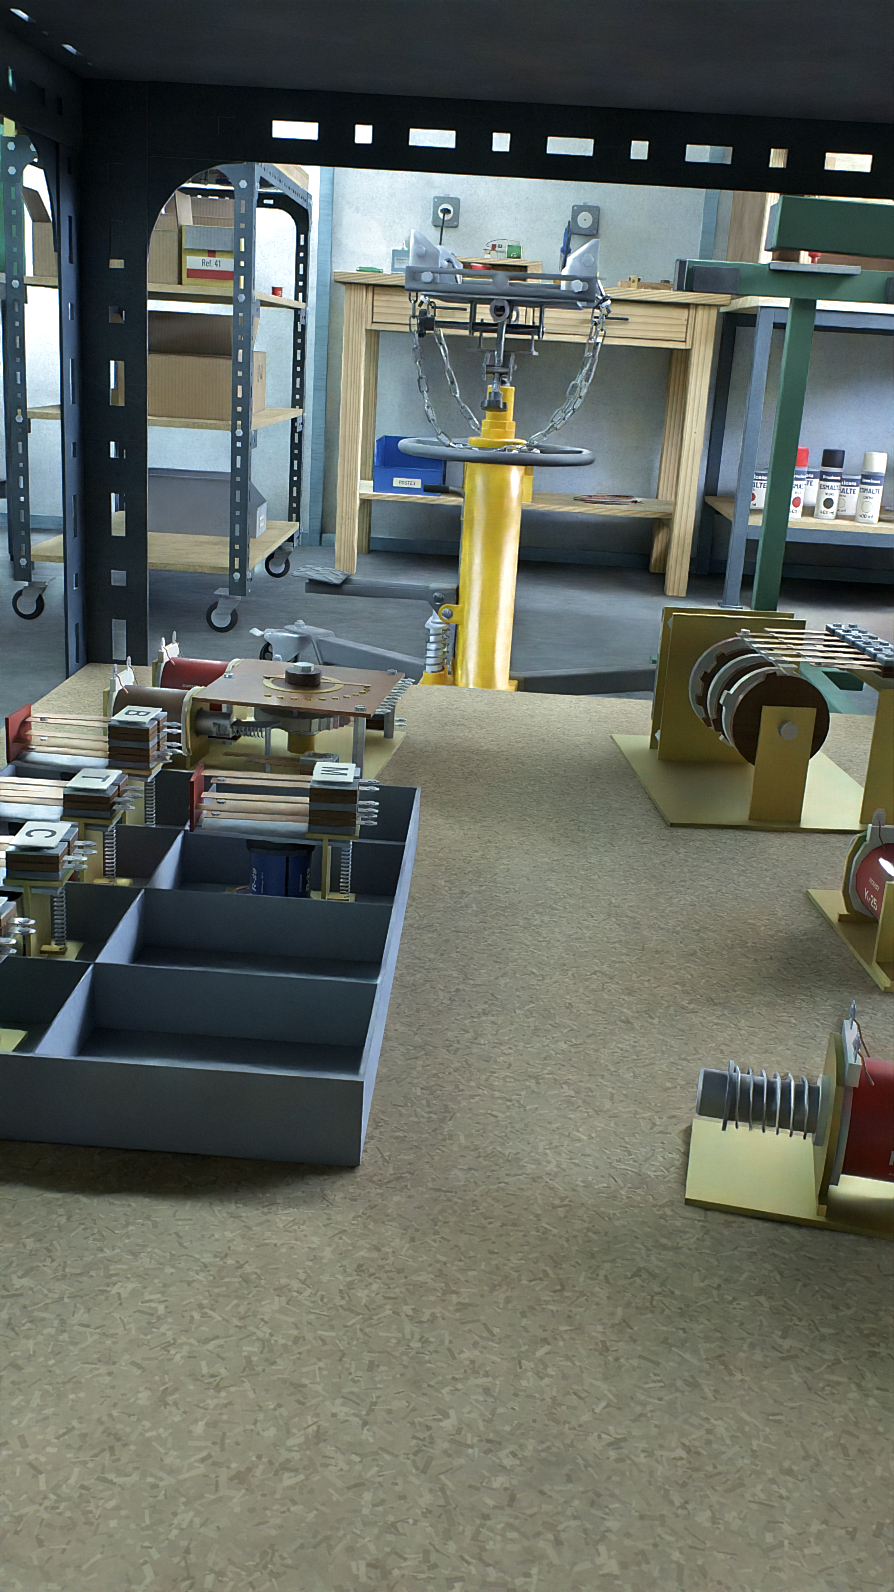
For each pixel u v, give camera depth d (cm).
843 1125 34.3
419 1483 26.2
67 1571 23.9
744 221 422.3
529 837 61.5
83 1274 31.3
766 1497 26.3
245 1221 33.6
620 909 54.0
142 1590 23.6
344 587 253.1
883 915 49.1
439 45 62.8
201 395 326.2
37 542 458.5
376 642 337.0
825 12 52.9
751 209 411.3
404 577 434.2
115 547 86.6
